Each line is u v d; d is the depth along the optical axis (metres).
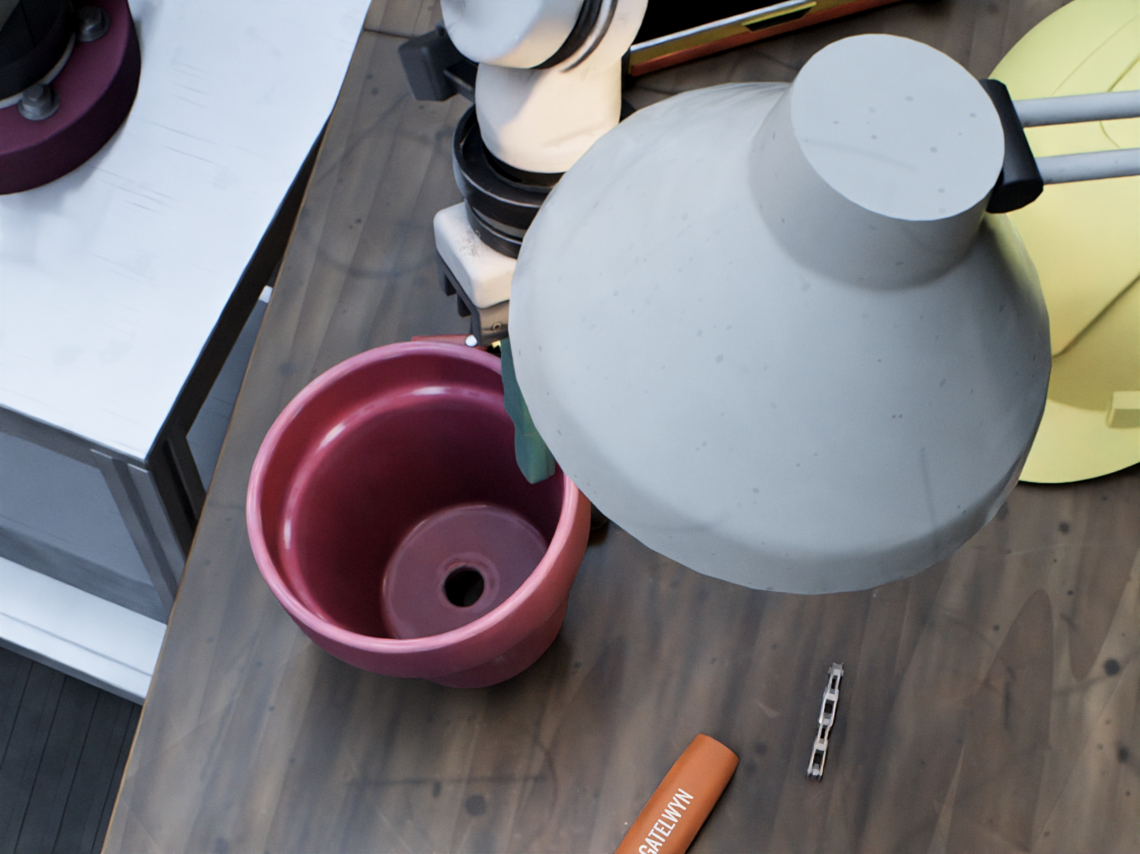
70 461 1.696
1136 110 0.545
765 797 1.010
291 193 1.222
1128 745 1.030
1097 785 1.024
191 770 0.992
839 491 0.570
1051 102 0.538
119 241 1.201
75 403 1.177
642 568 1.030
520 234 0.734
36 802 1.887
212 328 1.193
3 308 1.186
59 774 1.894
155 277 1.197
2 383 1.176
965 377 0.564
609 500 0.588
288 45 1.238
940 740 1.023
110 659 1.771
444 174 1.070
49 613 1.771
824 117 0.507
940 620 1.036
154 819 0.985
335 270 1.054
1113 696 1.035
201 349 1.189
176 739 0.995
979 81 0.529
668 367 0.557
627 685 1.017
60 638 1.771
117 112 1.204
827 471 0.565
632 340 0.561
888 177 0.506
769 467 0.564
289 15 1.243
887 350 0.544
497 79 0.698
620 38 0.666
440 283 0.790
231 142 1.220
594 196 0.577
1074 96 0.541
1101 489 1.059
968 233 0.525
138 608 1.758
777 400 0.552
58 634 1.767
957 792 1.018
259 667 1.005
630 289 0.559
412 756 1.001
